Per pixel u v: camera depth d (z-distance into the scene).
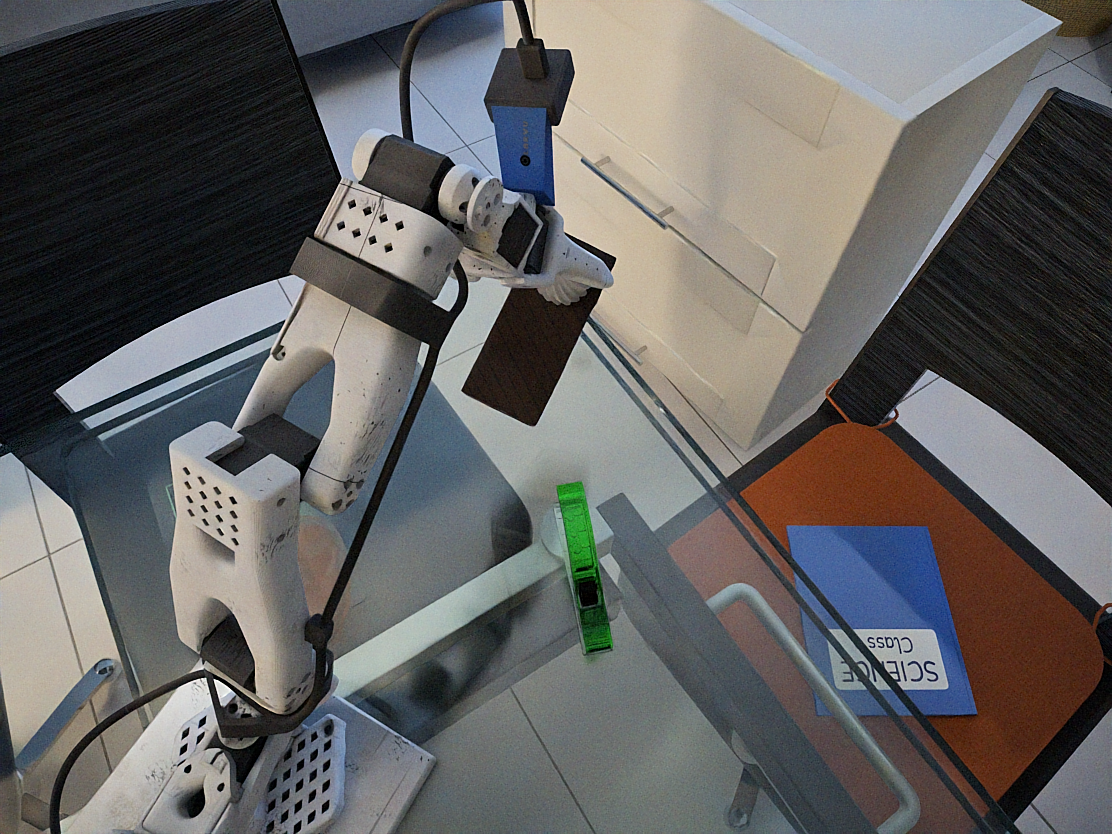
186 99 0.707
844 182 0.886
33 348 0.752
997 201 0.680
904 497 0.844
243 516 0.273
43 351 0.761
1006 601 0.780
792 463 0.866
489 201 0.297
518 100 0.334
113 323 0.800
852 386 0.896
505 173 0.358
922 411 1.489
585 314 0.450
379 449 0.309
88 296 0.767
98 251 0.750
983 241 0.709
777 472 0.859
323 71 2.073
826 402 0.932
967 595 0.783
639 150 1.181
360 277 0.288
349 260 0.290
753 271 1.113
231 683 0.362
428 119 1.963
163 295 0.819
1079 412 0.729
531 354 0.446
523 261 0.356
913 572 0.789
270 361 0.305
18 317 0.727
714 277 1.199
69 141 0.679
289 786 0.414
